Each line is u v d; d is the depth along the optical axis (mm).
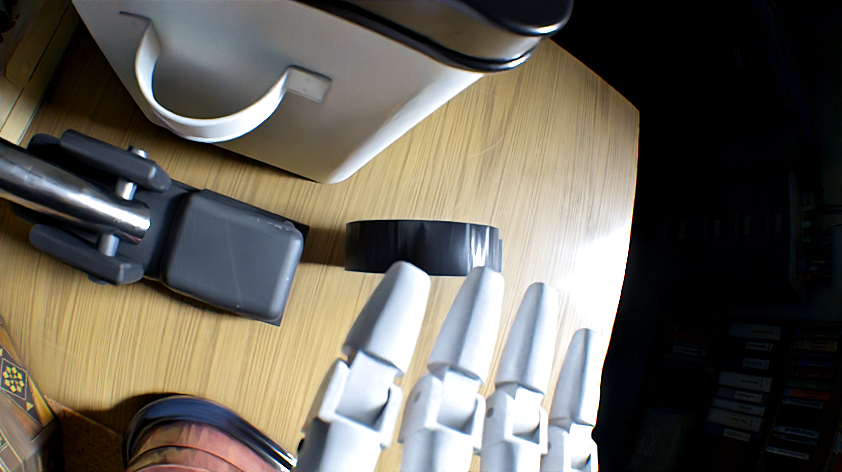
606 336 331
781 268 975
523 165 301
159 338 191
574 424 86
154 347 190
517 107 303
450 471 63
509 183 294
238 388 208
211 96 137
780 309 1270
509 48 75
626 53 1826
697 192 1468
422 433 69
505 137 296
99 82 180
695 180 2028
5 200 148
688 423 1385
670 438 1382
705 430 1232
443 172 272
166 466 127
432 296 263
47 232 96
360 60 93
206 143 211
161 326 193
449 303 267
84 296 173
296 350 225
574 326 314
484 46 74
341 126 140
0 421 94
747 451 1125
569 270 314
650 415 1556
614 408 1600
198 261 141
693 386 1602
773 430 916
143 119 194
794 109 828
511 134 298
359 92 110
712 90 1989
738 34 1221
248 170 221
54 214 90
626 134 363
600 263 331
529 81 312
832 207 1074
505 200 291
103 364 174
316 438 57
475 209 280
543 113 315
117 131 186
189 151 206
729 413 1155
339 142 157
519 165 299
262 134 171
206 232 143
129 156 111
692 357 1475
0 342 126
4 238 147
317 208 236
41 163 82
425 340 259
